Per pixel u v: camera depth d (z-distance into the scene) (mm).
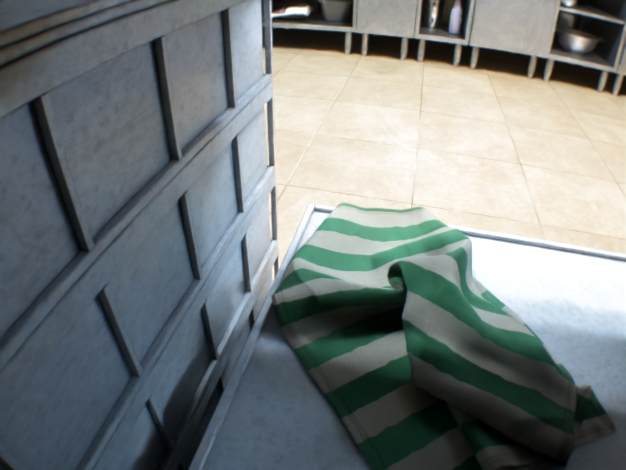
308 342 316
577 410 257
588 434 247
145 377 244
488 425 251
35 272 156
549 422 243
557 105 1783
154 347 255
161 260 255
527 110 1701
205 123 283
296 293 313
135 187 217
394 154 1331
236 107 316
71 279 171
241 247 393
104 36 164
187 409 322
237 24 301
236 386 282
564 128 1569
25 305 152
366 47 2228
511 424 242
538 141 1454
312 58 2203
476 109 1674
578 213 1091
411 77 1978
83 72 158
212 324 351
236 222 359
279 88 1810
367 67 2088
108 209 198
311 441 255
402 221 430
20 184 142
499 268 383
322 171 1239
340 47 2408
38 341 155
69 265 174
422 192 1157
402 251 375
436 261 320
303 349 310
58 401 176
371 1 2037
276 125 1495
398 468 239
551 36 1911
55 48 139
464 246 341
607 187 1212
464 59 2309
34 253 154
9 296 144
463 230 421
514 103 1760
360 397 279
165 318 270
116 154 197
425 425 261
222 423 263
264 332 324
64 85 154
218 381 380
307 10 2245
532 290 359
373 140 1409
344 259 389
